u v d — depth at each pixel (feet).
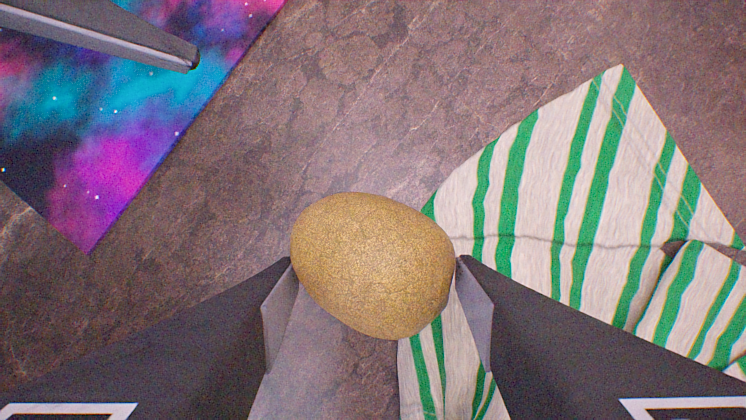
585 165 0.728
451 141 0.758
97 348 0.776
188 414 0.211
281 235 0.767
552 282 0.664
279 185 0.776
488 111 0.758
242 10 0.802
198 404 0.221
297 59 0.795
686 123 0.728
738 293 0.682
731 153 0.718
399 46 0.781
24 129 0.816
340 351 0.740
